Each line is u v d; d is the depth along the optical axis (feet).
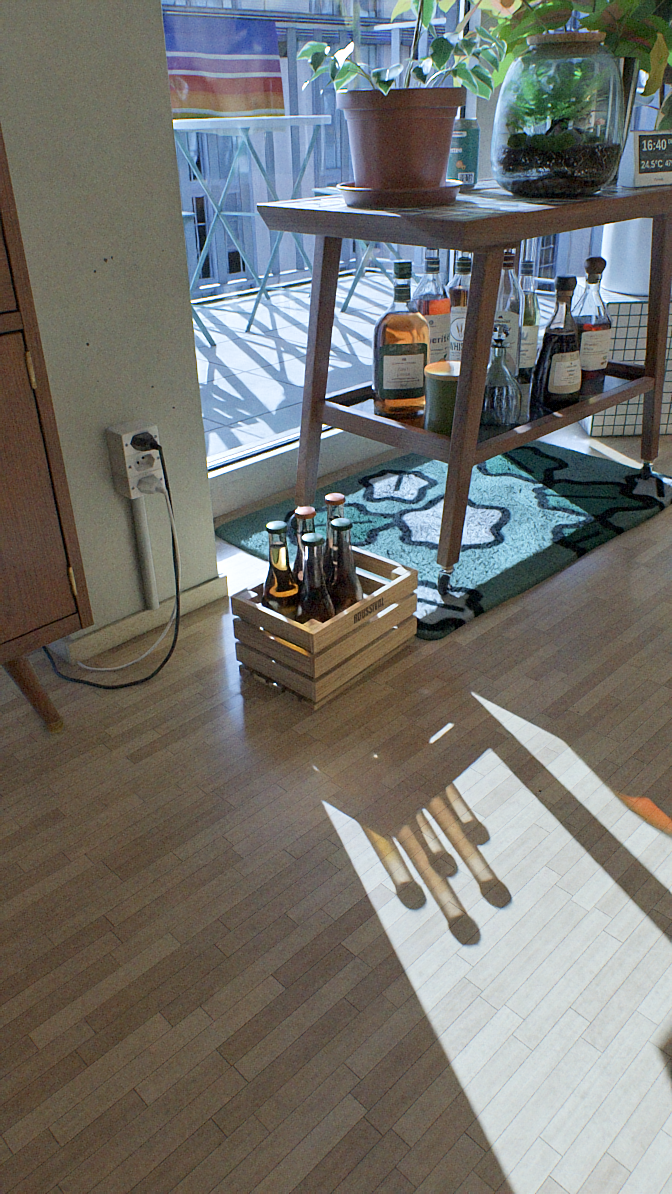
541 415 5.070
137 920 2.971
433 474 6.396
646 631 4.502
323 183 13.825
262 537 5.530
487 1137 2.315
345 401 5.407
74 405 3.901
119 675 4.271
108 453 4.112
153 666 4.333
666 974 2.734
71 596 3.555
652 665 4.230
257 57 12.130
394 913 2.970
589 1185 2.205
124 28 3.487
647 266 6.603
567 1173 2.231
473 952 2.825
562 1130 2.326
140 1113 2.394
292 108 12.931
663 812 3.357
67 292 3.697
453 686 4.120
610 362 5.889
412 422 5.016
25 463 3.211
